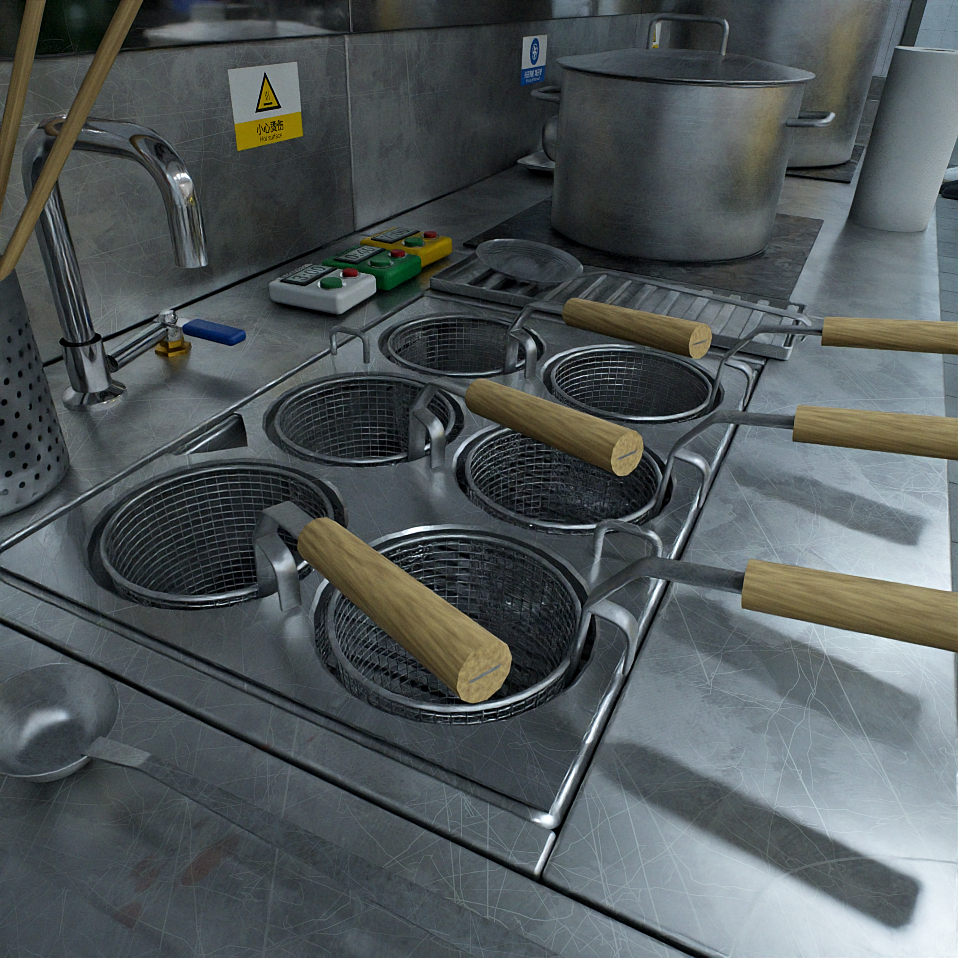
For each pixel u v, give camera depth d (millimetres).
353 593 311
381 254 878
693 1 1429
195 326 664
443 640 268
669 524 501
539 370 691
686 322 520
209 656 393
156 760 303
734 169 900
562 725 364
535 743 355
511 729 361
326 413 670
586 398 805
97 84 442
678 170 895
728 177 903
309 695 374
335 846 279
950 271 3722
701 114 862
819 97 1409
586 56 965
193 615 417
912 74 1037
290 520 370
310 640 405
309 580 444
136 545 544
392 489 525
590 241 983
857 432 440
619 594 443
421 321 781
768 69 893
